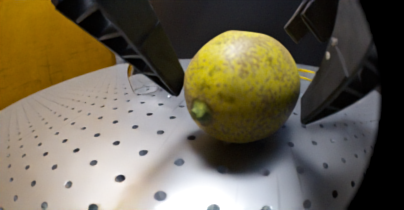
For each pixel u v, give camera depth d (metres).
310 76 0.227
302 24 0.057
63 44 0.518
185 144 0.088
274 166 0.054
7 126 0.099
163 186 0.057
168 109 0.143
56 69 0.503
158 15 0.643
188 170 0.067
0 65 0.191
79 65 0.640
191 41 0.631
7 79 0.240
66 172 0.059
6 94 0.238
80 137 0.099
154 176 0.064
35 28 0.337
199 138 0.093
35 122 0.122
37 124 0.117
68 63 0.569
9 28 0.191
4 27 0.159
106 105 0.168
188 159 0.075
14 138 0.077
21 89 0.320
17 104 0.229
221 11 0.521
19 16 0.223
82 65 0.659
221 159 0.071
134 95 0.197
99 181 0.058
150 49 0.059
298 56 0.428
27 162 0.054
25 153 0.062
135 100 0.177
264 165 0.058
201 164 0.070
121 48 0.066
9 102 0.255
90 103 0.181
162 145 0.089
